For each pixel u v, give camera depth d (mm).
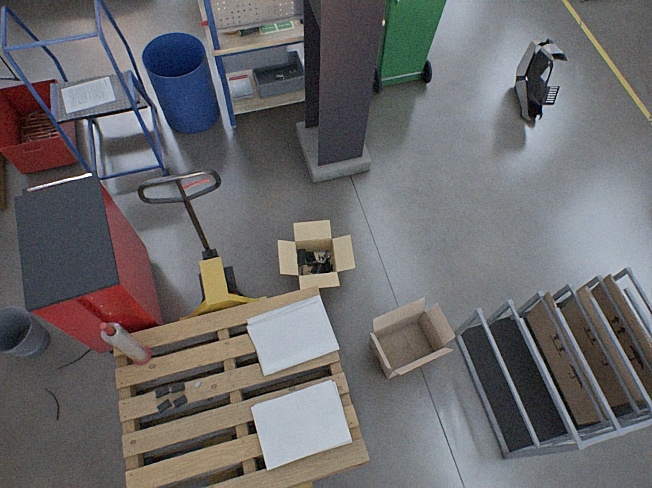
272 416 2562
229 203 3605
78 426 2900
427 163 3815
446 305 3301
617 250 3523
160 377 2687
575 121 4045
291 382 2925
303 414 2571
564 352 2790
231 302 2869
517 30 4506
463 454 2891
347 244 3234
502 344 3152
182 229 3499
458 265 3435
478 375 3059
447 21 4533
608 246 3535
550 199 3700
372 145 3877
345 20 2524
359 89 3011
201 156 3784
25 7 4459
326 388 2633
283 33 3275
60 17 4414
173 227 3504
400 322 3045
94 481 2774
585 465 2884
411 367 2786
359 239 3504
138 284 2704
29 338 2864
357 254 3451
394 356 3128
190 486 2777
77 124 3887
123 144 3814
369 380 3066
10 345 3044
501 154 3874
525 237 3549
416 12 3505
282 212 3584
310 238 3273
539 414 2966
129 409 2596
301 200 3634
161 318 3039
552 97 3730
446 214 3616
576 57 4373
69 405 2951
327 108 3083
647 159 3892
